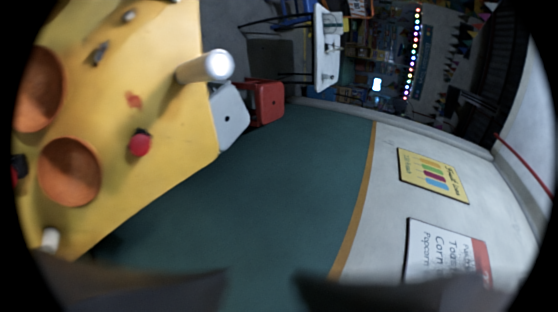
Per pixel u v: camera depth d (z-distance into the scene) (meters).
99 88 0.121
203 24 0.716
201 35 0.747
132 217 0.512
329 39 0.866
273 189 0.707
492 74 1.171
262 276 0.384
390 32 4.460
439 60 2.282
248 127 1.315
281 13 1.259
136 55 0.158
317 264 0.410
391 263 0.363
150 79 0.200
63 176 0.080
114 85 0.144
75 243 0.087
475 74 1.699
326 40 0.828
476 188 0.501
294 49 1.706
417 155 0.842
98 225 0.144
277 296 0.329
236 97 0.716
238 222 0.558
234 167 0.855
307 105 1.764
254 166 0.857
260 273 0.392
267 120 1.003
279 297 0.326
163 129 0.258
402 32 4.133
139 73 0.177
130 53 0.147
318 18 0.650
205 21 0.716
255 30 1.101
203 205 0.624
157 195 0.274
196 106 0.313
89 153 0.122
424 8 1.759
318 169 0.813
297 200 0.647
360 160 0.857
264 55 1.322
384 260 0.379
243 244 0.479
